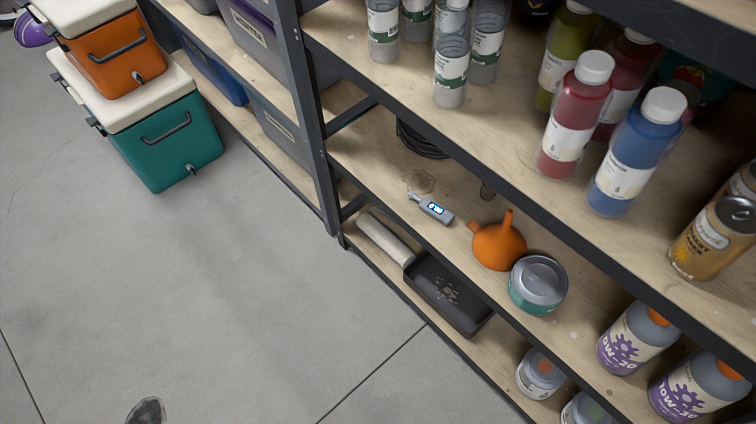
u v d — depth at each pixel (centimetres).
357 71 95.1
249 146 209.4
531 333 103.9
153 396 154.0
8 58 249.6
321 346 160.0
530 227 117.7
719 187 75.7
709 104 79.9
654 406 93.4
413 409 148.0
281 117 146.8
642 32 47.9
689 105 68.8
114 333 166.2
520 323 105.2
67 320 169.7
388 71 94.0
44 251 185.6
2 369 161.5
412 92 90.6
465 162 84.8
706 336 65.4
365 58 96.4
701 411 84.3
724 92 77.9
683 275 66.8
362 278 172.6
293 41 113.6
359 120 139.9
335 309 166.8
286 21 108.8
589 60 62.7
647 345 83.9
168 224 189.4
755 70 42.5
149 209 193.8
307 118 132.9
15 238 189.4
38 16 153.5
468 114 86.8
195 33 165.6
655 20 46.3
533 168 79.6
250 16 128.3
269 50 138.6
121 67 164.7
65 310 171.8
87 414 152.2
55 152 213.0
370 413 148.0
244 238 184.2
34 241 188.3
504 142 82.9
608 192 69.9
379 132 137.0
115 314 170.0
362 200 181.5
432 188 125.5
